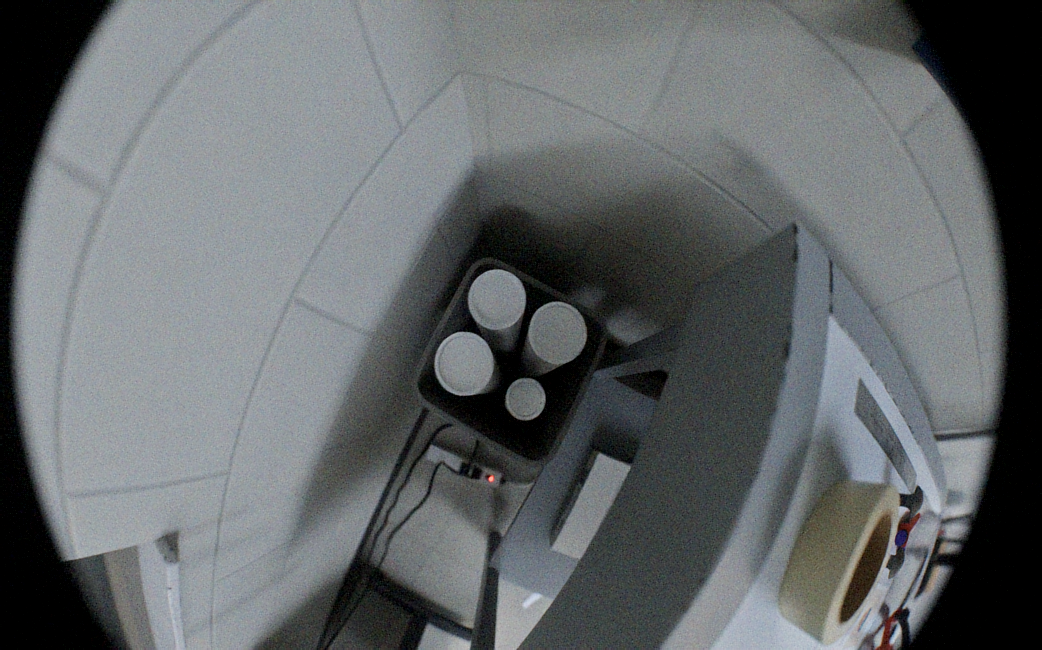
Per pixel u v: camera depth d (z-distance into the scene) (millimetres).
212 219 127
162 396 115
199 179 104
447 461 943
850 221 160
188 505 143
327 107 175
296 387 293
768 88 137
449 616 837
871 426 110
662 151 275
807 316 128
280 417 277
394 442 776
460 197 504
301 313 262
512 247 725
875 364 120
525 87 290
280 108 136
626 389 786
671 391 256
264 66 104
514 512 936
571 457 751
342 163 226
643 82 214
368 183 274
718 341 209
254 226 166
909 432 103
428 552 899
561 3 174
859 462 107
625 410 774
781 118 150
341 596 811
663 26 152
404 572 877
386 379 554
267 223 178
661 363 424
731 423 152
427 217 432
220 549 188
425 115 297
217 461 184
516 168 444
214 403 173
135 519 74
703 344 232
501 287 427
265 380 237
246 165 135
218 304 157
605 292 676
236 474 215
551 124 327
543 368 501
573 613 187
